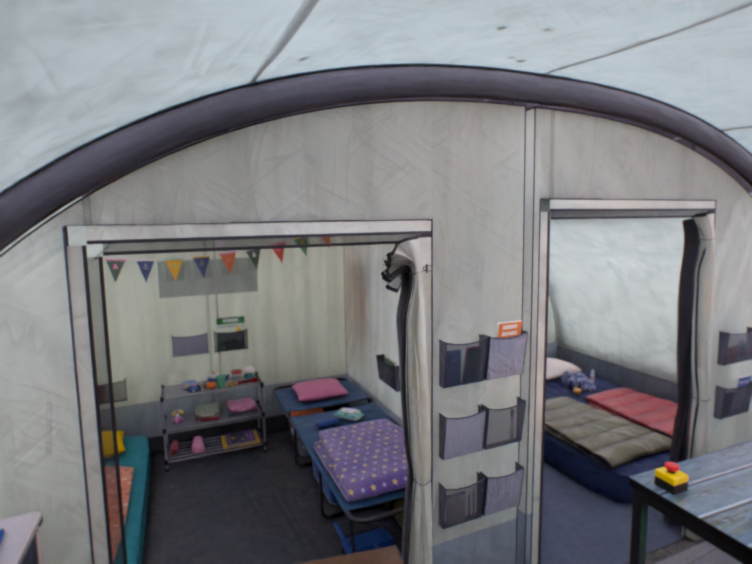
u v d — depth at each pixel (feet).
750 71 5.294
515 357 6.162
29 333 4.134
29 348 4.149
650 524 8.520
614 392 12.848
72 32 1.902
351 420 10.256
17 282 4.077
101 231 4.297
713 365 8.178
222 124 4.378
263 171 4.845
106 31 2.041
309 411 12.228
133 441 10.729
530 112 6.202
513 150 6.035
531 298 6.385
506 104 5.928
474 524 6.372
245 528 8.605
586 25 4.109
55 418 4.301
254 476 10.395
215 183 4.656
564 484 9.868
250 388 12.261
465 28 4.009
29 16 1.646
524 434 6.671
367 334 11.735
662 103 6.784
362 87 4.837
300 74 4.710
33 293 4.123
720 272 8.011
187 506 9.299
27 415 4.215
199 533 8.476
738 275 8.254
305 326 12.713
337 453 8.380
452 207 5.767
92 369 4.372
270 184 4.884
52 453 4.317
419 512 5.748
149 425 11.362
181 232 4.572
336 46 3.915
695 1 3.710
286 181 4.952
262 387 11.321
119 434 10.507
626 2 3.623
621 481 9.094
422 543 5.807
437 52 4.761
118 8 1.895
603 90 6.161
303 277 12.557
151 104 3.779
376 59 4.722
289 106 4.611
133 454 10.112
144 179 4.399
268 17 2.727
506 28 4.141
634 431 10.438
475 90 5.418
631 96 6.374
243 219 4.795
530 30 4.214
